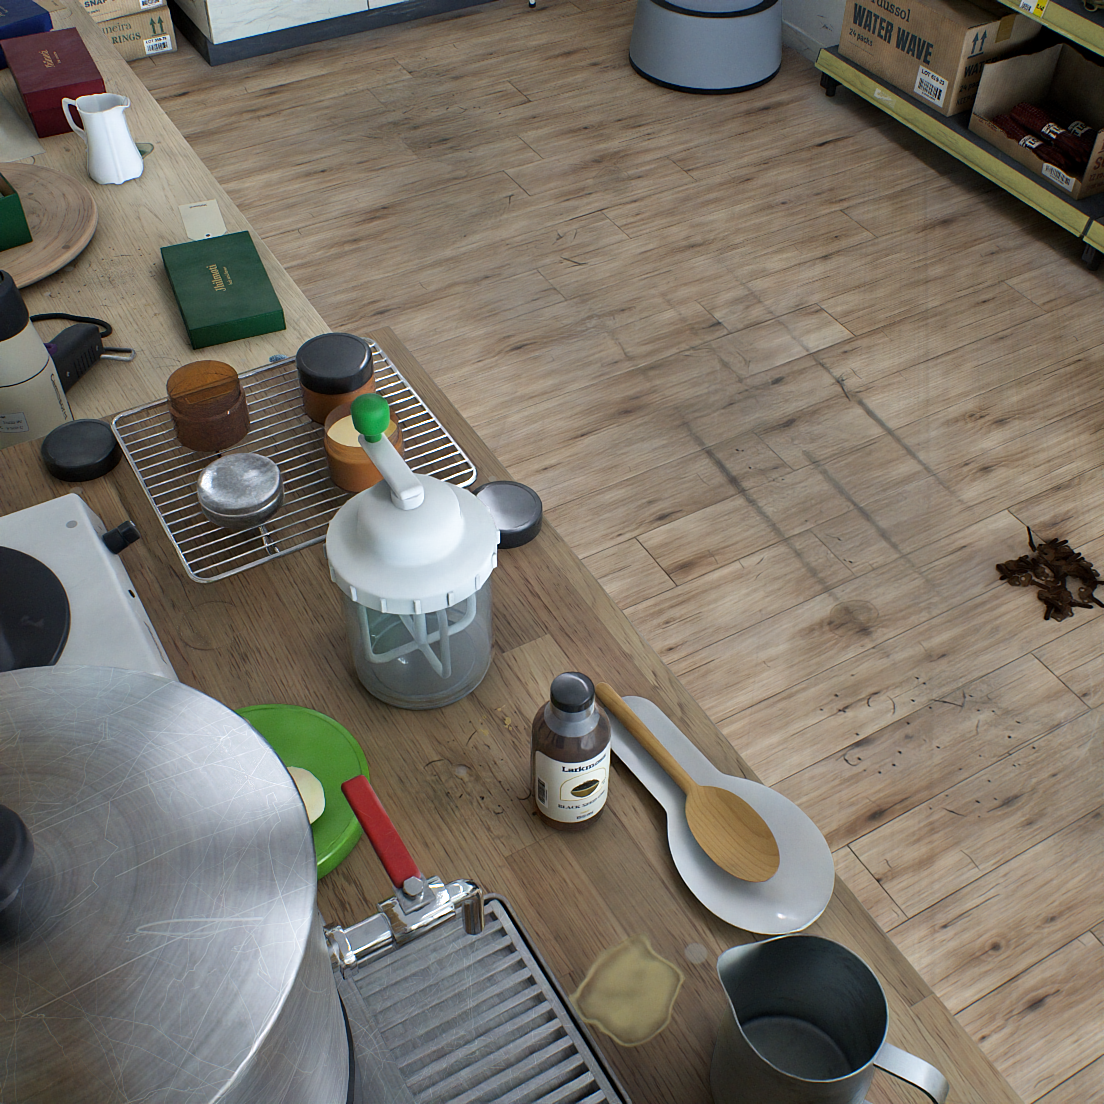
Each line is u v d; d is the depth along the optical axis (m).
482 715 0.976
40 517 1.047
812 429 2.562
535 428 2.557
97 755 0.516
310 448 1.182
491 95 3.507
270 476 1.077
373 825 0.647
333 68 3.606
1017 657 2.165
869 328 2.794
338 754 0.929
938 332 2.787
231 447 1.182
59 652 0.946
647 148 3.317
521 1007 0.814
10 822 0.458
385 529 0.880
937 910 1.841
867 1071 0.697
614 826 0.910
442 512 0.891
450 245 3.001
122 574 1.035
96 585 0.997
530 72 3.601
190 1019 0.447
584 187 3.183
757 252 2.993
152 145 1.794
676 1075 0.789
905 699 2.101
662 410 2.598
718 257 2.977
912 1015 0.817
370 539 0.888
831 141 3.352
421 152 3.292
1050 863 1.896
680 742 0.943
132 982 0.451
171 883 0.477
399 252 2.979
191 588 1.062
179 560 1.083
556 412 2.591
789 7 3.682
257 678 0.998
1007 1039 1.713
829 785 1.986
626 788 0.932
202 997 0.452
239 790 0.512
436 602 0.887
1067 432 2.564
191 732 0.532
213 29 3.470
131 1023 0.443
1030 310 2.846
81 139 1.805
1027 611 2.236
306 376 1.123
